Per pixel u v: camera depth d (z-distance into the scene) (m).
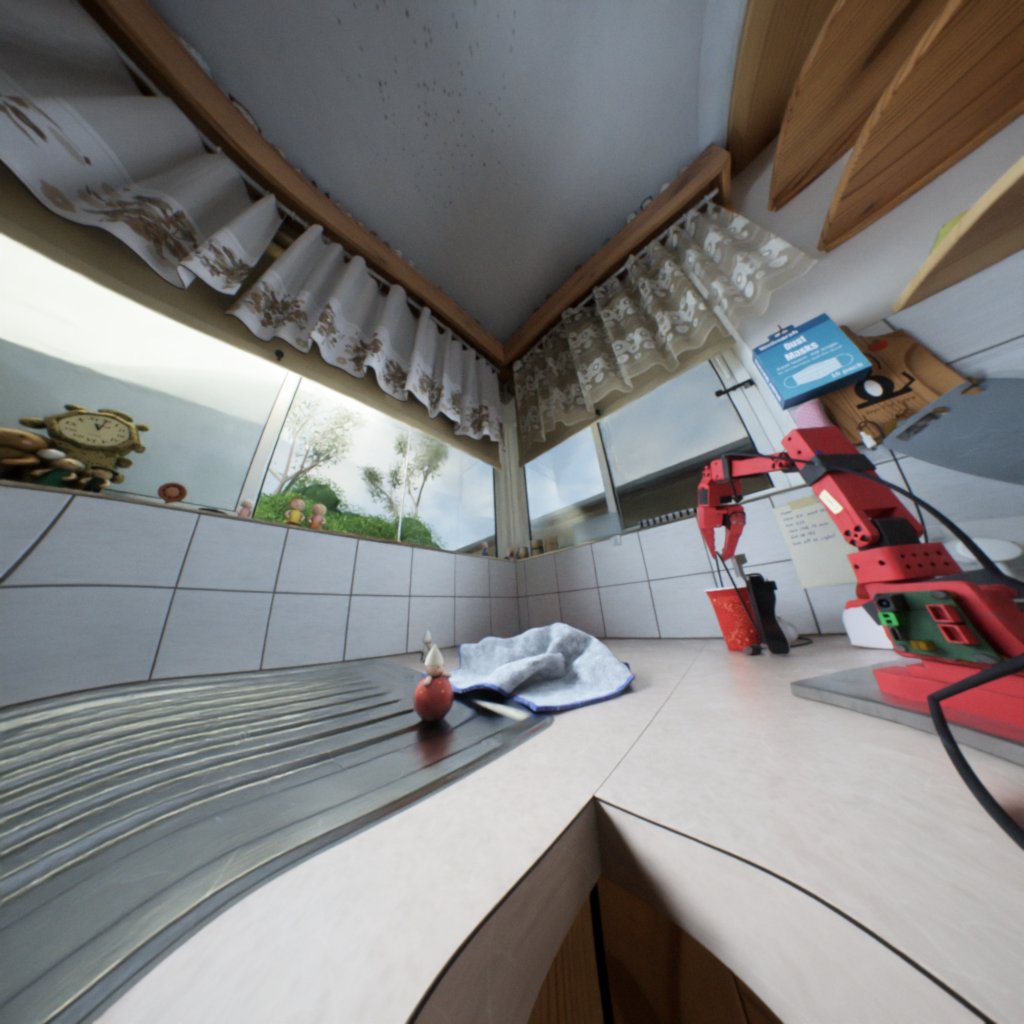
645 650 0.483
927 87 0.338
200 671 0.362
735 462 0.331
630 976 0.098
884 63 0.422
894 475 0.368
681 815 0.095
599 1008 0.100
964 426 0.301
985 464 0.287
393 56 0.496
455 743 0.178
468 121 0.572
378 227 0.778
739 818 0.088
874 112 0.348
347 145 0.590
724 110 0.556
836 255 0.458
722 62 0.519
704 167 0.570
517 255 0.908
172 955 0.059
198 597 0.384
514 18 0.475
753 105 0.540
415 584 0.703
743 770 0.116
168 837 0.088
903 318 0.381
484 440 1.093
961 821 0.079
